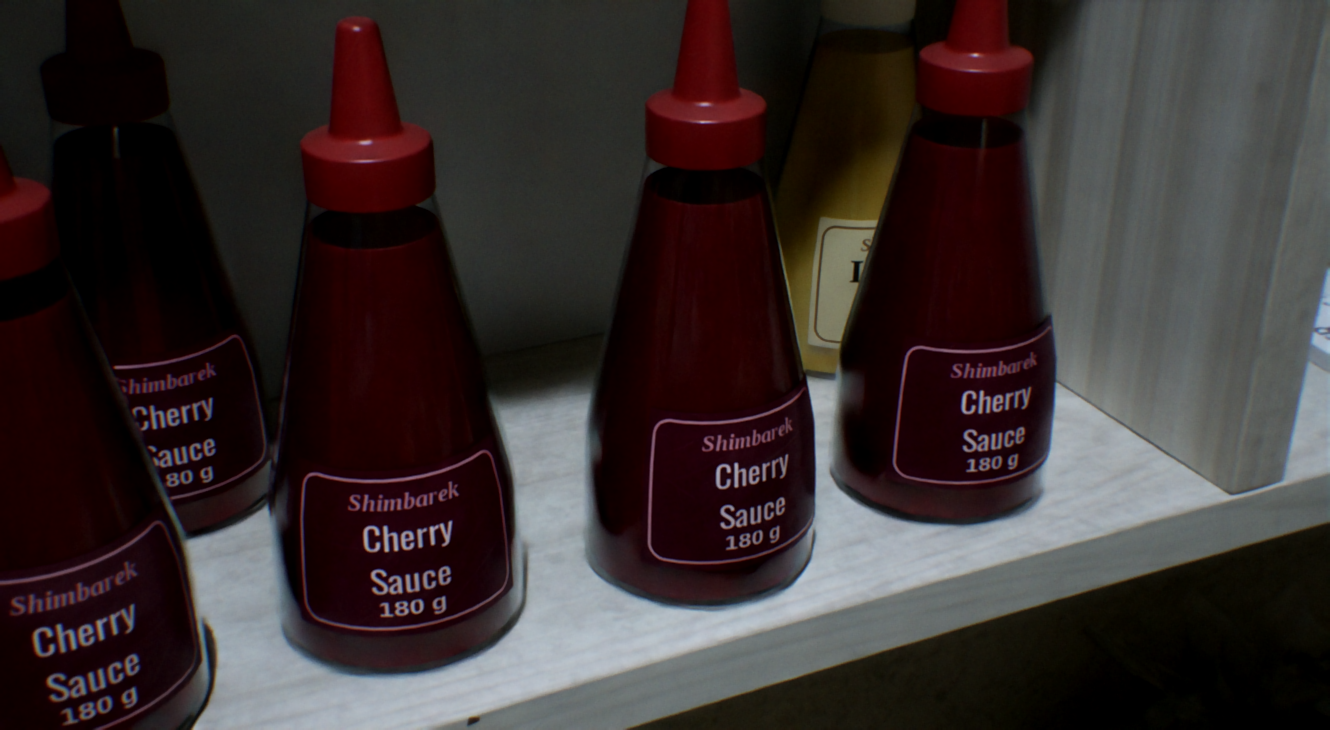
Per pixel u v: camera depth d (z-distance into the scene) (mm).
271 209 455
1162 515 424
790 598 390
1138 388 457
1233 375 423
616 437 378
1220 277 420
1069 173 467
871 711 661
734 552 378
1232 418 426
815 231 476
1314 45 380
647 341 367
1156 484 438
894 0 454
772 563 387
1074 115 460
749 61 502
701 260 358
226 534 415
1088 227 463
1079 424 467
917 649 657
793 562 394
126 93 375
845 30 483
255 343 470
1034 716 706
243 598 390
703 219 356
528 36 467
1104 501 430
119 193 382
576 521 420
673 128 349
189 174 400
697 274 359
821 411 474
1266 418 425
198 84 433
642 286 366
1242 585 730
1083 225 465
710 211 355
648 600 389
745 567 383
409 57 454
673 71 492
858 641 394
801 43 507
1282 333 414
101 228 383
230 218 451
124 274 386
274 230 458
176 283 392
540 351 509
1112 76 443
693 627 379
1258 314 411
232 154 444
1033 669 693
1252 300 412
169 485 402
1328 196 401
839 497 431
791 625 382
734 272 360
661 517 375
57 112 378
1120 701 728
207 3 425
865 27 515
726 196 364
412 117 462
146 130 402
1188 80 418
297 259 465
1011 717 700
